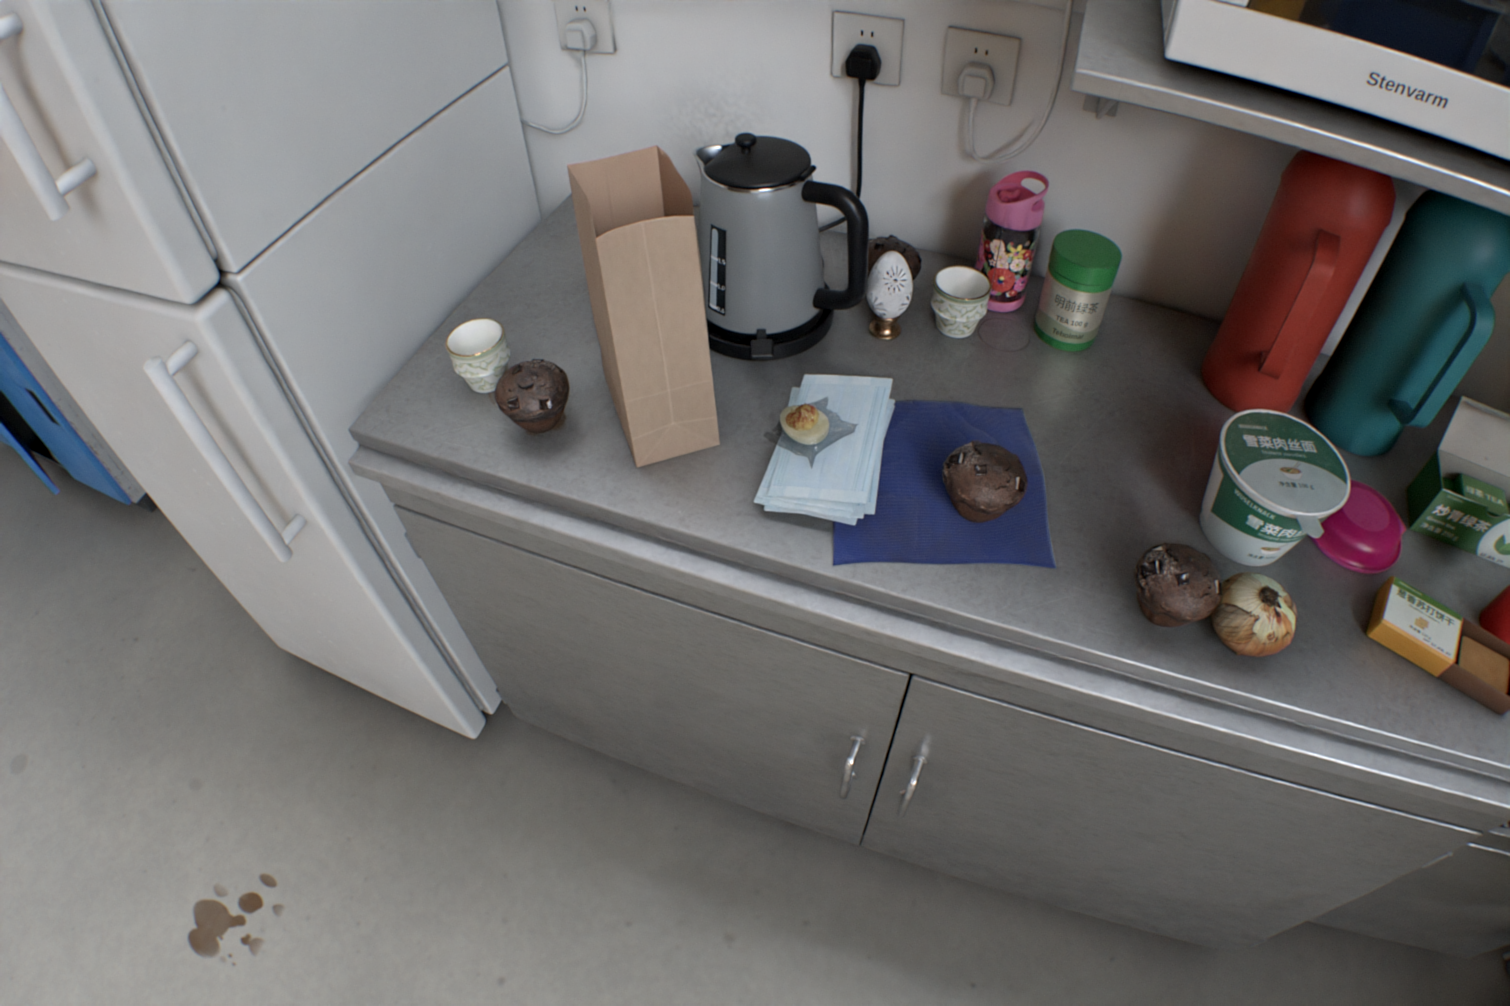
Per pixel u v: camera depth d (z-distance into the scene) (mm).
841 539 809
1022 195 948
